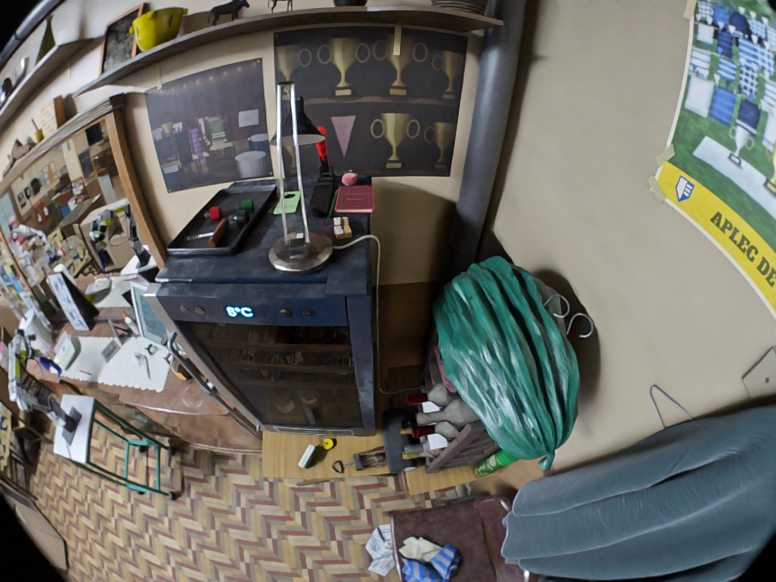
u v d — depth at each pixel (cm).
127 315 92.5
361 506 128.0
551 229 70.7
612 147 44.8
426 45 64.1
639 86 32.6
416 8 41.3
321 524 115.8
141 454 115.5
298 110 49.1
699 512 11.6
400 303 136.2
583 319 59.9
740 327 19.6
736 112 14.2
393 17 49.8
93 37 24.9
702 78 18.0
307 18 46.3
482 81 66.0
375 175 90.9
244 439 108.9
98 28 23.8
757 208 15.4
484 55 61.1
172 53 44.7
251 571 80.1
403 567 74.1
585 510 33.2
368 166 88.3
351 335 51.0
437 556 77.6
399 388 120.6
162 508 91.7
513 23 51.1
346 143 81.7
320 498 128.9
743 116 13.1
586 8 35.3
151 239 79.8
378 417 109.3
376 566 96.7
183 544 77.7
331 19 50.4
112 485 83.8
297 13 40.8
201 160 73.1
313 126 50.1
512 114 80.0
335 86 68.9
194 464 126.1
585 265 58.7
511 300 50.8
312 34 56.5
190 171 74.2
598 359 54.1
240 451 122.1
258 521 108.9
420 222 107.0
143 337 92.7
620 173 44.4
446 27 57.5
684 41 17.5
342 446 98.0
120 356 87.7
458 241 102.2
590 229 56.0
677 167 30.1
